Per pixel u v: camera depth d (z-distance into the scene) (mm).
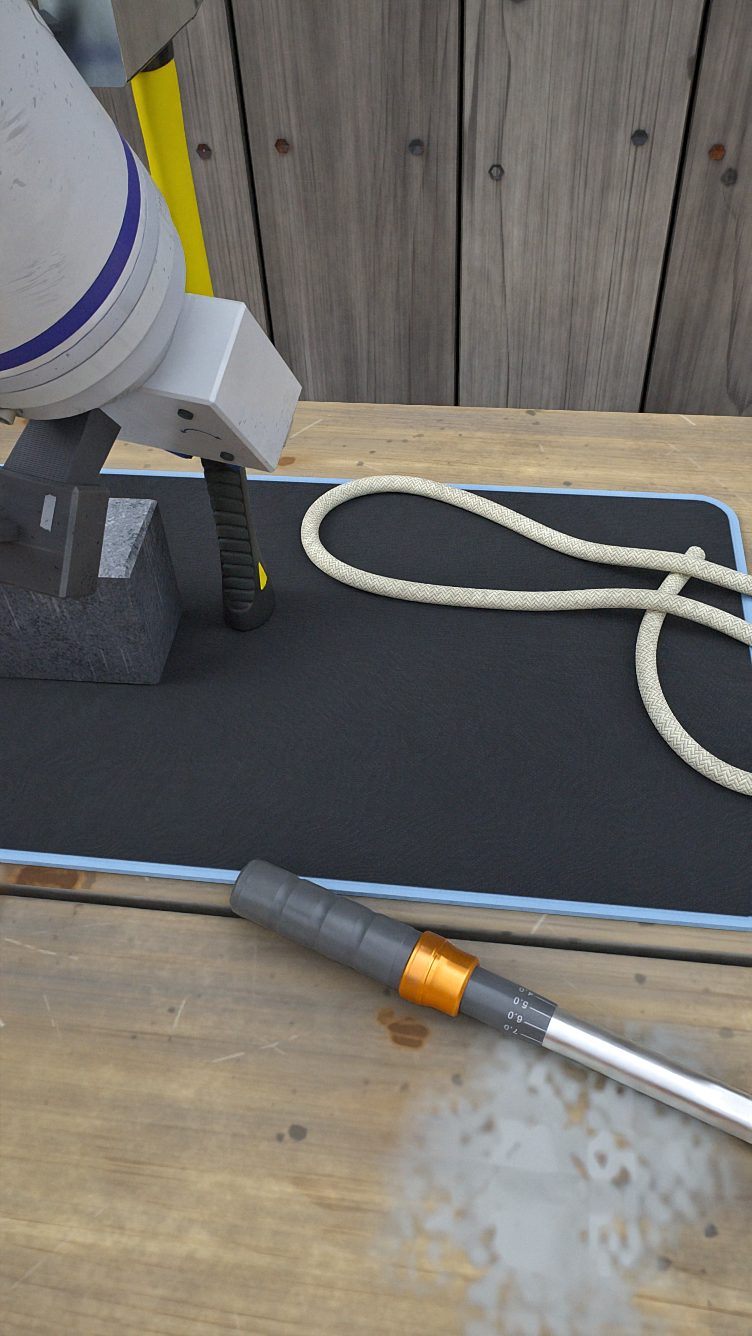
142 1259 371
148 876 481
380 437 713
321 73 649
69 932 463
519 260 718
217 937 458
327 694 547
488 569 609
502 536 629
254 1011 433
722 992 430
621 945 449
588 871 467
